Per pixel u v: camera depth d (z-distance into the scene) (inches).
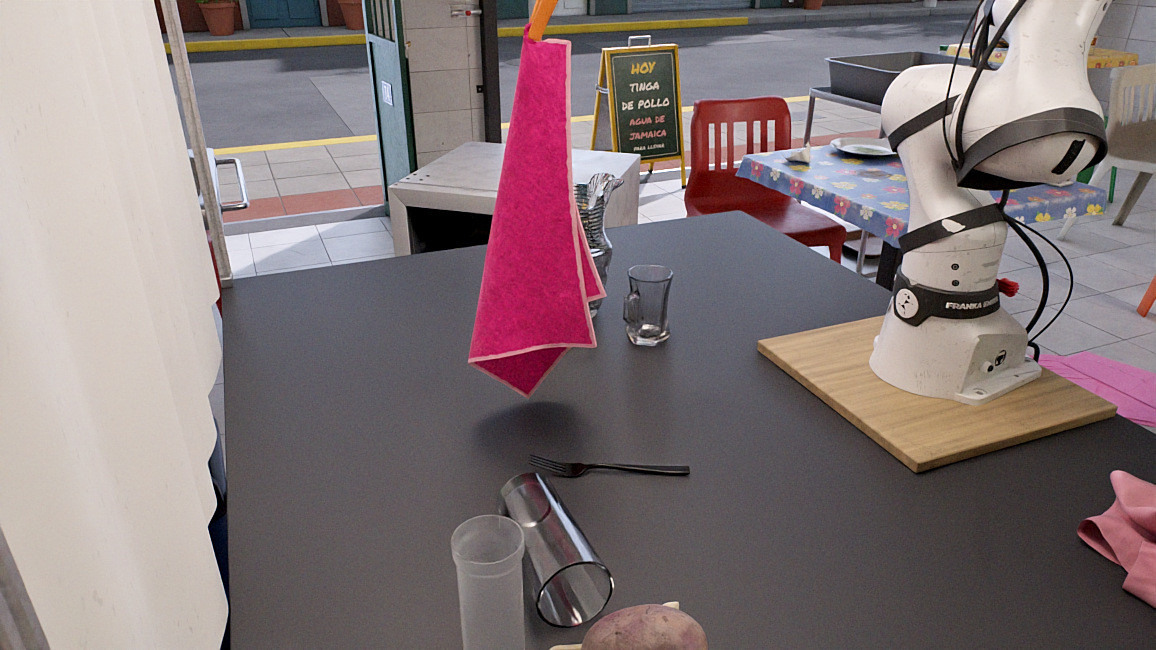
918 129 37.14
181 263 38.76
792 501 33.81
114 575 14.64
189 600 24.41
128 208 26.61
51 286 17.04
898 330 40.63
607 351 45.72
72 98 19.30
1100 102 216.15
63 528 12.51
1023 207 79.76
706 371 43.68
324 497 34.00
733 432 38.42
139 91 35.00
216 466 60.18
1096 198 83.64
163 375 23.97
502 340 35.09
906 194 82.78
